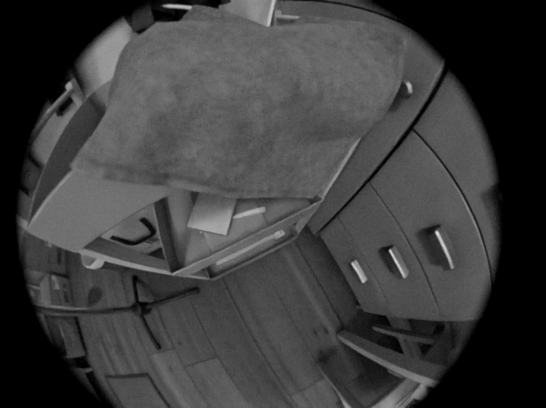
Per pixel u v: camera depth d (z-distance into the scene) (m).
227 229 0.393
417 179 0.220
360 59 0.089
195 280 0.748
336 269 0.762
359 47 0.088
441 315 0.200
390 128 0.213
